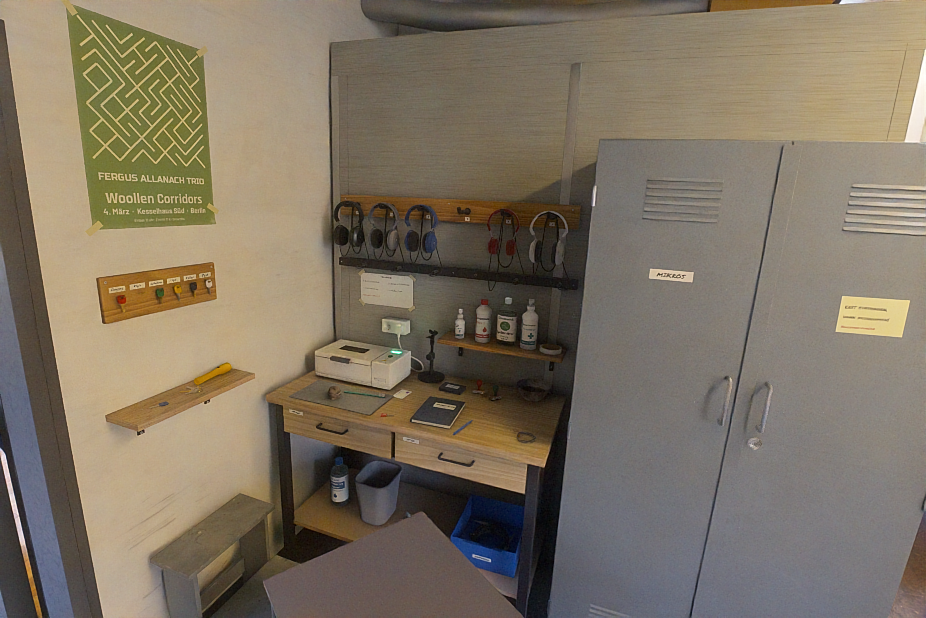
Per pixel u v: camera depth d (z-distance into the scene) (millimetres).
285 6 1850
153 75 1381
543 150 1871
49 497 1233
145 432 1496
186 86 1488
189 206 1554
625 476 1501
